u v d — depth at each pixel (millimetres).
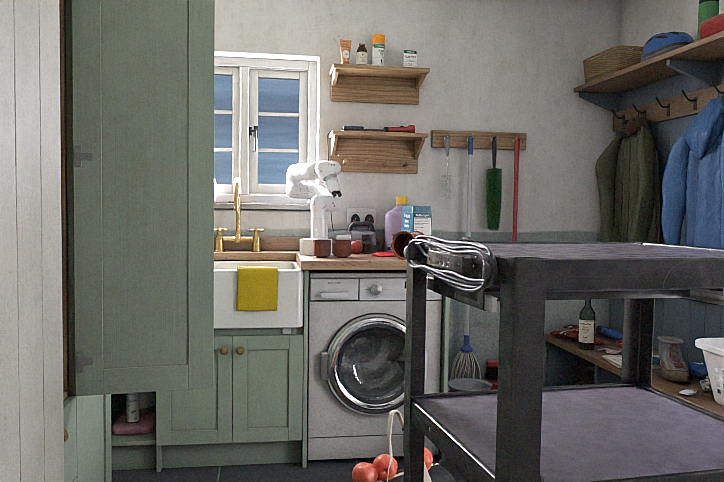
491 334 3519
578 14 3490
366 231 3251
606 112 3546
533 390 1046
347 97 3311
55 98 1022
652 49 2819
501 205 3486
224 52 3232
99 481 2165
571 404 1562
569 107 3512
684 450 1269
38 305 952
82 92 1807
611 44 3528
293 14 3266
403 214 3150
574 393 1657
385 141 3353
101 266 1847
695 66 2723
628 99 3415
